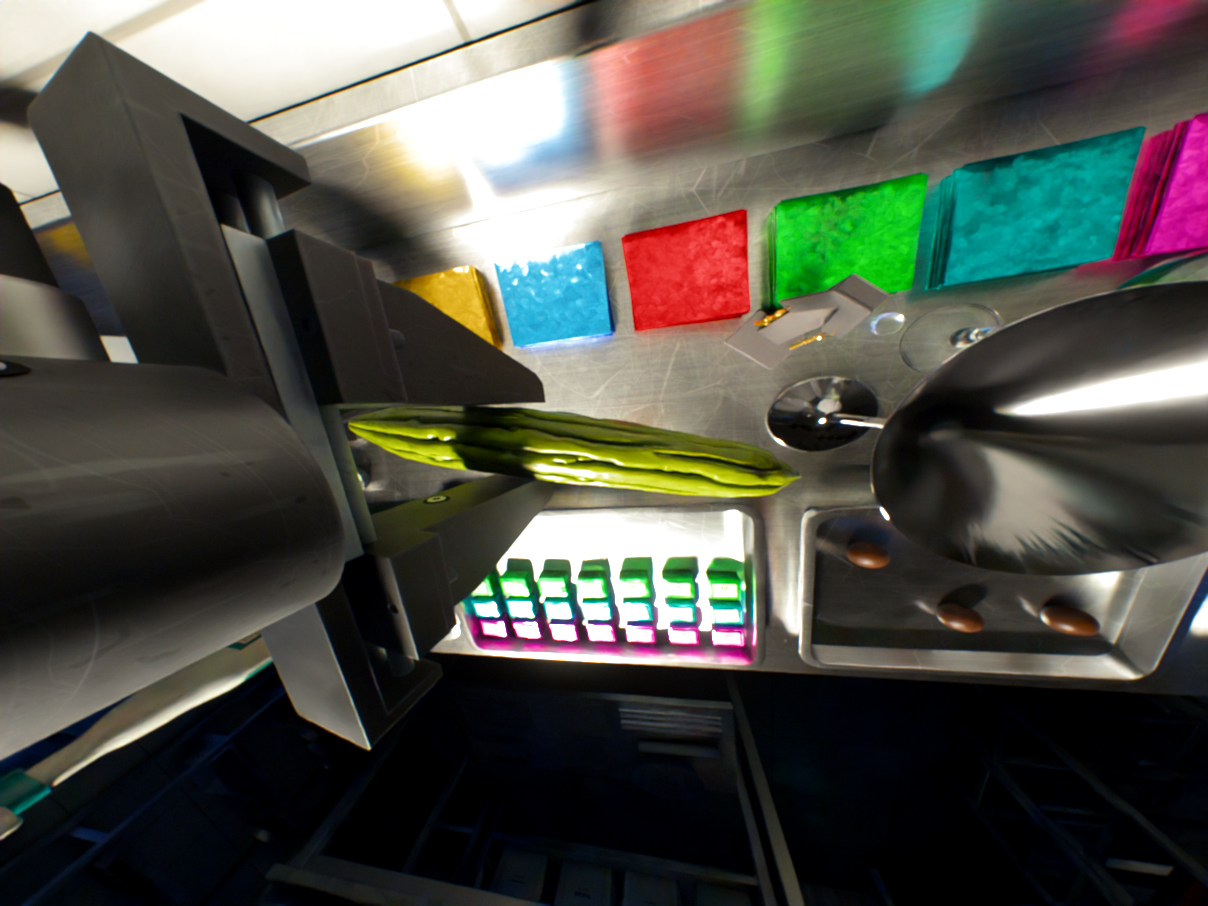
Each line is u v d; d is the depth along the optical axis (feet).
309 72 0.482
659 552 1.049
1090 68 0.555
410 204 0.719
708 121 0.580
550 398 0.945
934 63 0.515
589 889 5.616
